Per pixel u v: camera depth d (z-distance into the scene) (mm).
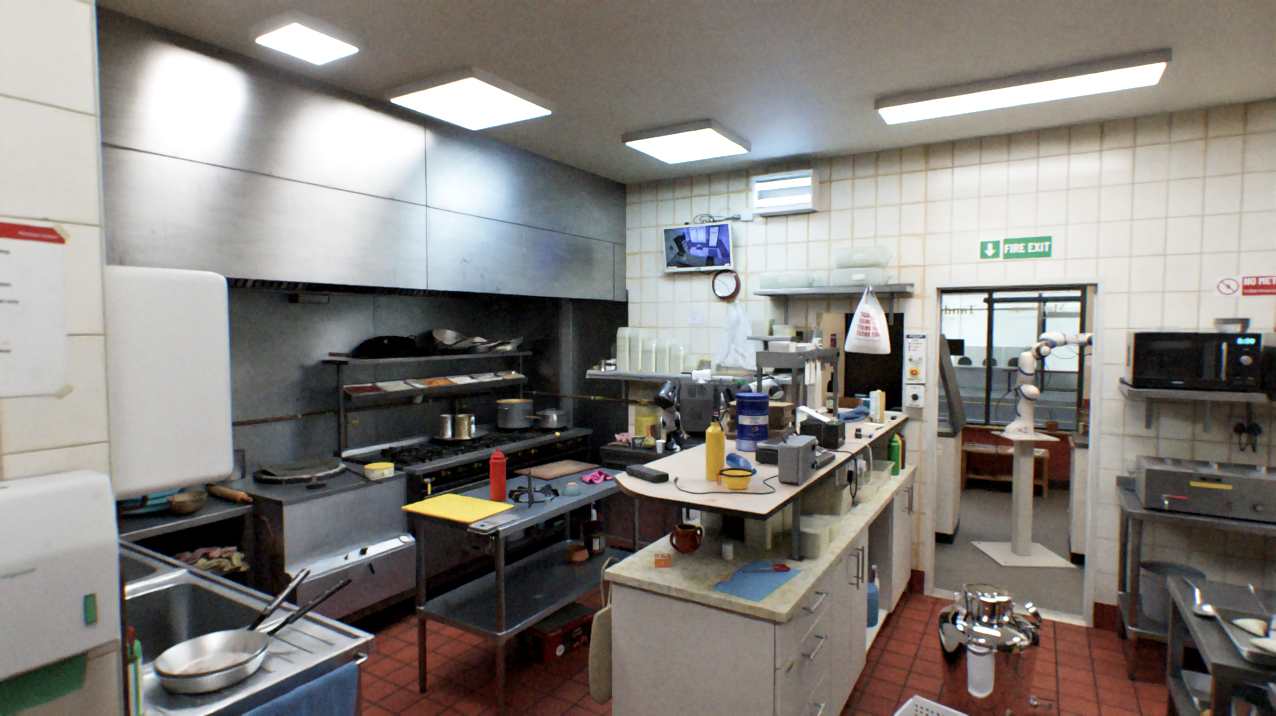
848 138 4066
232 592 2226
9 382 1124
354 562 3570
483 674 3340
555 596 3282
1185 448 3605
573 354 5755
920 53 2795
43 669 1121
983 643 2749
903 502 4059
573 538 5474
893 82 3129
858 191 4445
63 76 1176
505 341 5349
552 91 3250
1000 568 4797
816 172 4517
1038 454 6711
